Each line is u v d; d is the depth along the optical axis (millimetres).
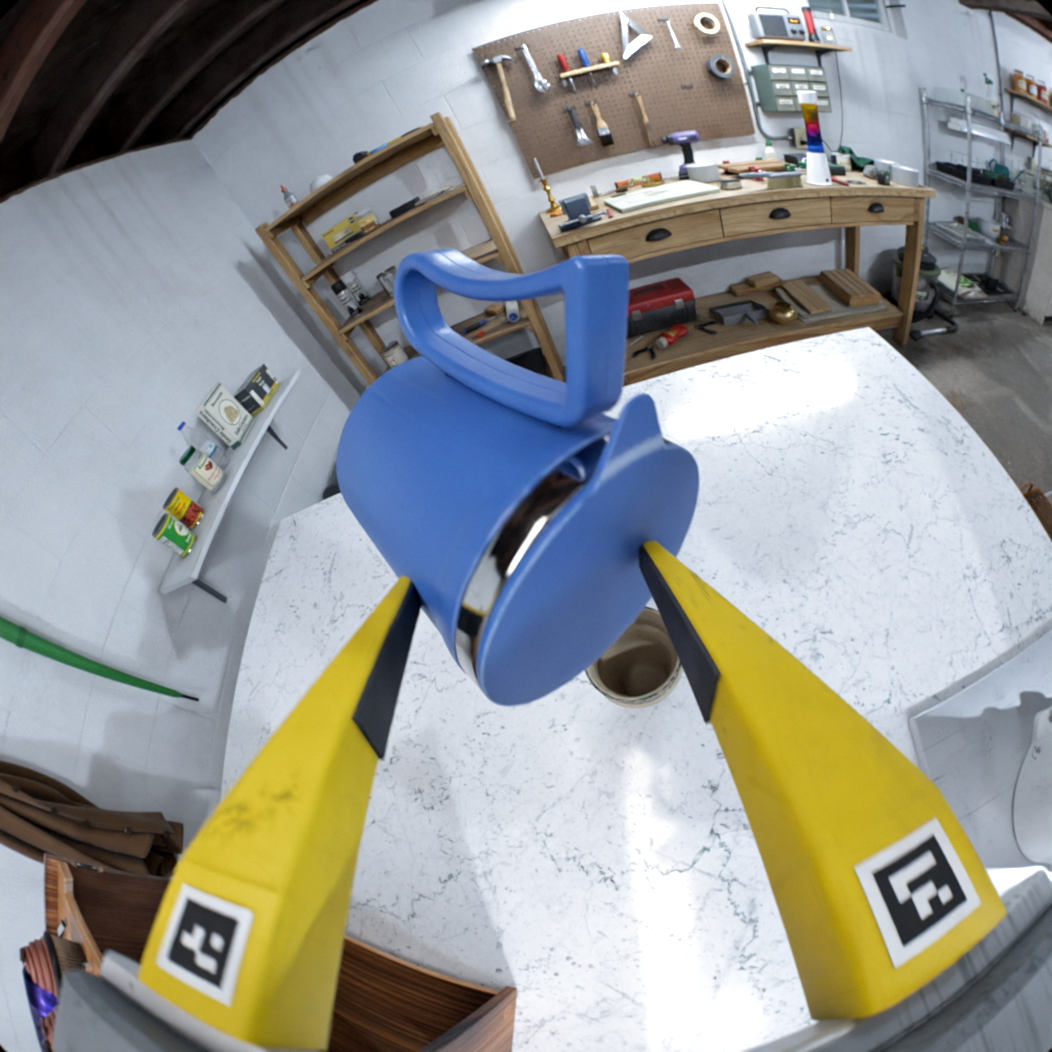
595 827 319
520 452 88
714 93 971
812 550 384
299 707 63
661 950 223
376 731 67
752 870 241
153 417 907
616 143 1241
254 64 662
